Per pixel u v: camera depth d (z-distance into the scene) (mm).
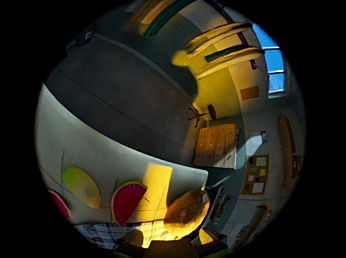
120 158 99
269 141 717
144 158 128
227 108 1584
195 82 1324
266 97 694
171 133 1336
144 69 1088
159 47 796
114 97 775
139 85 1021
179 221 77
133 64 942
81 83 415
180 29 440
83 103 488
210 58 583
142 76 1059
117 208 53
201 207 102
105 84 675
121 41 588
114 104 778
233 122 1640
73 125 52
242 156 1153
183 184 179
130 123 908
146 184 118
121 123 831
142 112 1032
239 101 1239
